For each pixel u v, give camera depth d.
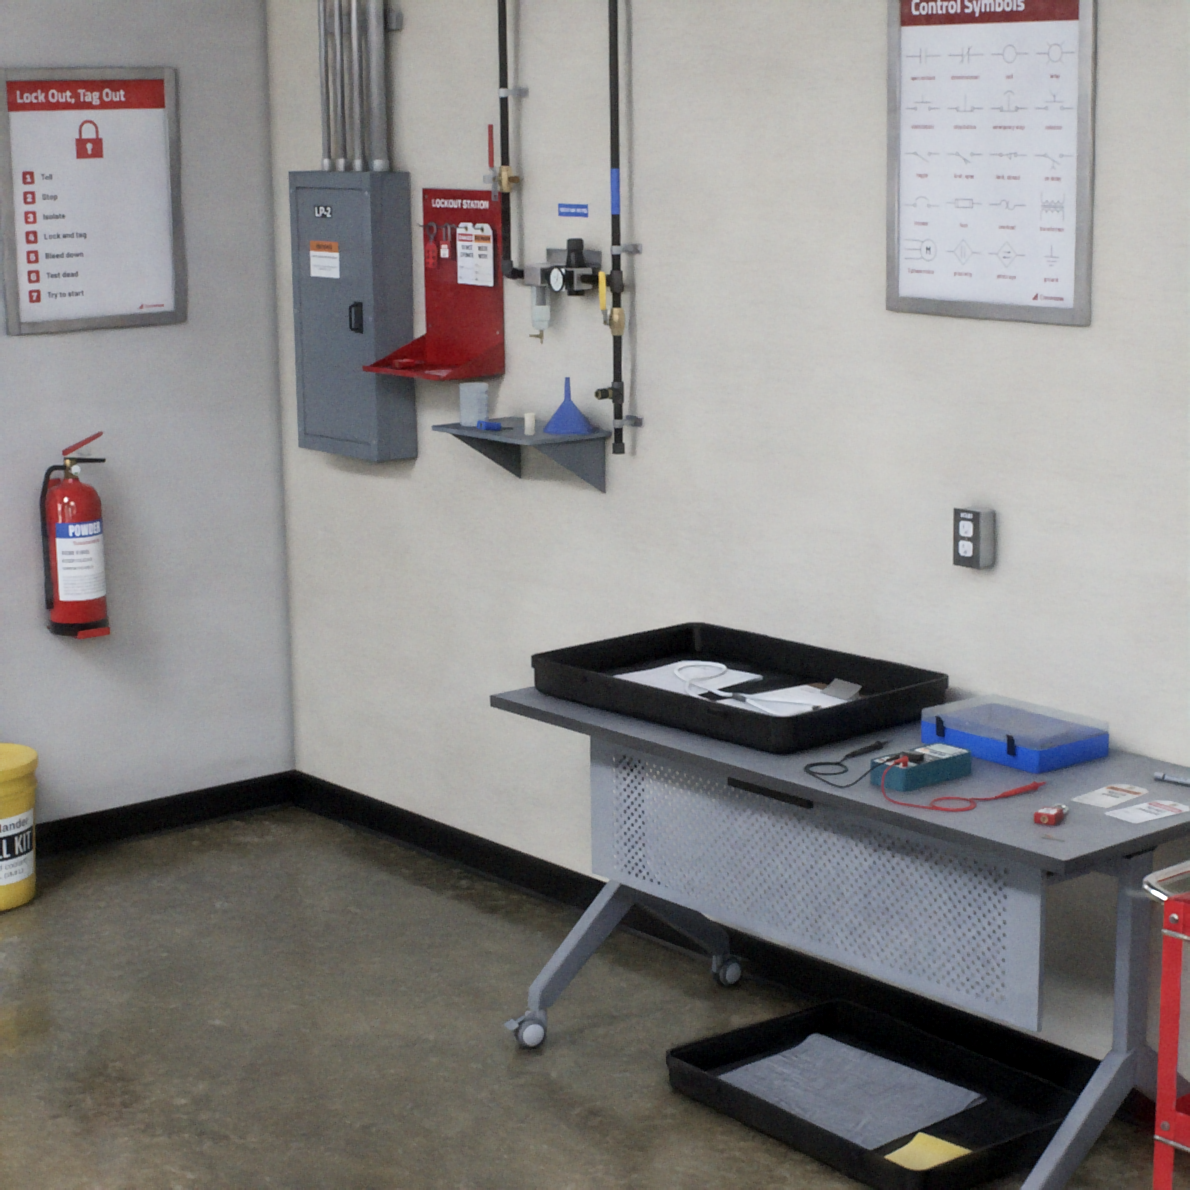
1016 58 4.587
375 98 6.098
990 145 4.666
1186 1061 4.615
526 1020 5.144
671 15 5.312
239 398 6.660
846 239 5.003
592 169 5.588
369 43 6.076
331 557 6.655
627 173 5.497
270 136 6.600
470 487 6.120
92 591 6.264
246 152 6.560
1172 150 4.352
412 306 6.197
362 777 6.688
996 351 4.736
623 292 5.565
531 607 5.995
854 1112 4.750
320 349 6.334
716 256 5.310
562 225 5.699
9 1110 4.860
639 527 5.637
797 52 5.035
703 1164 4.580
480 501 6.096
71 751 6.486
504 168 5.739
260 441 6.723
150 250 6.412
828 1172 4.537
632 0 5.403
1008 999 4.243
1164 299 4.412
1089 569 4.634
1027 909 4.180
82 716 6.492
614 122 5.420
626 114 5.472
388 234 6.117
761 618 5.361
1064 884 4.791
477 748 6.253
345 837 6.649
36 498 6.313
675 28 5.308
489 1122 4.782
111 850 6.557
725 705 4.630
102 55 6.247
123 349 6.411
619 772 4.989
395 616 6.456
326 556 6.673
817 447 5.153
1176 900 3.430
